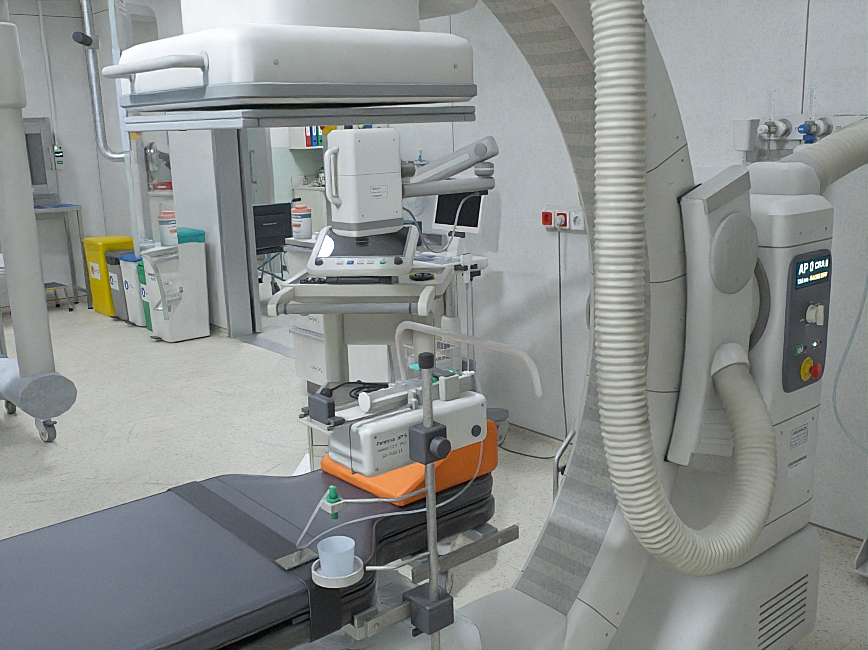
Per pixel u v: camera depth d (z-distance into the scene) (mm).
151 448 4303
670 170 1832
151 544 1362
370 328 3127
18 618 1164
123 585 1241
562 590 1915
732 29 3110
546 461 3987
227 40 1092
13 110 785
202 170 6451
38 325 826
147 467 4061
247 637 1200
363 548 1332
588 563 1917
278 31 1113
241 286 6513
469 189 2734
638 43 1434
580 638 1877
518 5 1624
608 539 1921
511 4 1631
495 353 4342
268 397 5061
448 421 1296
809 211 2039
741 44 3093
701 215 1834
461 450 1538
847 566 2989
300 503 1492
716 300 1903
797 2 2919
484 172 2763
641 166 1468
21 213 802
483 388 4454
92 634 1121
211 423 4642
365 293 2816
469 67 1321
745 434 1838
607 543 1919
